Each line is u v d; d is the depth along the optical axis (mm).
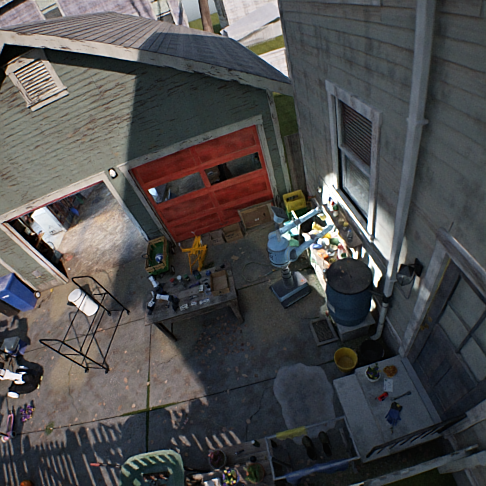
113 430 4014
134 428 3967
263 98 4587
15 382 4690
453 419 2108
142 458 3185
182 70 4085
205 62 3872
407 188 2011
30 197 5019
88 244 7658
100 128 4445
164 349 4774
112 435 3964
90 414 4276
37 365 5235
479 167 1398
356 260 3444
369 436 3043
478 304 1850
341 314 3546
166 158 5164
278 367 4070
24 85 3745
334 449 3193
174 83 4198
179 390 4211
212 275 4445
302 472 2185
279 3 3440
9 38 3123
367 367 3406
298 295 4647
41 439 4151
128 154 4852
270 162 5433
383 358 3751
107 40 3644
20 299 6091
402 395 3065
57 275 6493
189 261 5579
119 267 6597
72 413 4358
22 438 4228
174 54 3805
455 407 2409
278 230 3813
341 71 2588
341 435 3251
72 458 3838
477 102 1257
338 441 3239
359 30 2014
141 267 6380
